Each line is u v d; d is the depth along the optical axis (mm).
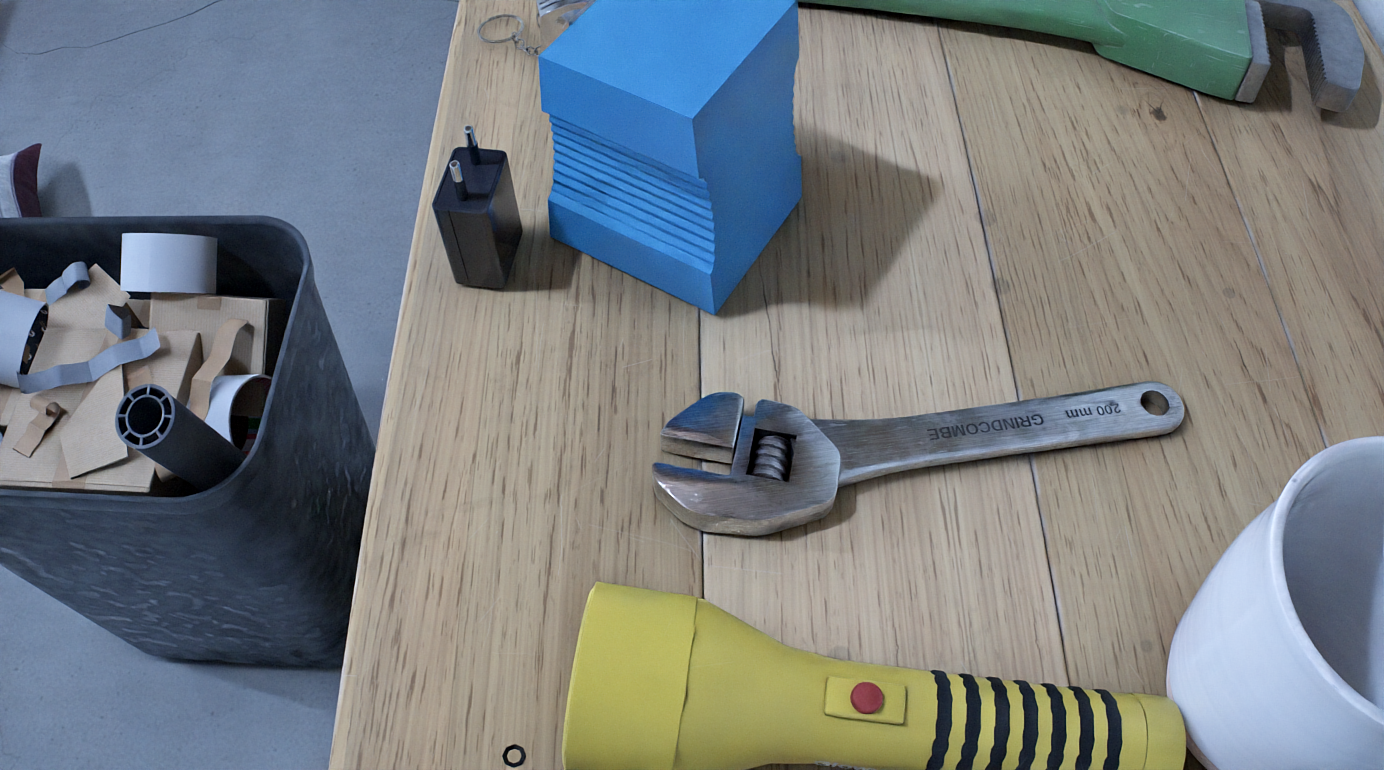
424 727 351
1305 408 416
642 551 387
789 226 471
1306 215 474
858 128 505
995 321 442
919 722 313
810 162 493
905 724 313
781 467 391
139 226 960
